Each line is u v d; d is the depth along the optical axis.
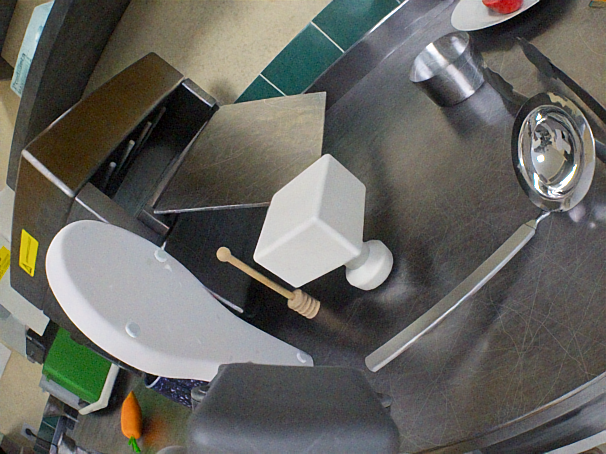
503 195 0.234
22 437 0.944
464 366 0.180
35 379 1.225
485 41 0.376
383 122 0.467
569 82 0.209
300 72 0.676
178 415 0.407
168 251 0.345
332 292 0.331
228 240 0.420
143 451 0.416
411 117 0.415
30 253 0.356
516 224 0.210
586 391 0.115
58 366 0.620
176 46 0.648
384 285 0.282
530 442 0.276
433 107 0.387
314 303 0.328
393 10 0.569
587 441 0.144
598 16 0.220
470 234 0.241
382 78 0.574
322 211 0.224
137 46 0.644
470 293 0.184
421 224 0.291
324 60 0.658
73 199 0.295
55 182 0.280
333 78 0.661
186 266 0.352
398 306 0.255
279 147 0.402
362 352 0.253
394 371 0.218
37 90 0.450
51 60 0.431
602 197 0.160
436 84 0.338
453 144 0.318
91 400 0.665
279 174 0.357
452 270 0.235
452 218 0.265
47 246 0.341
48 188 0.283
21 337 0.837
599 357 0.114
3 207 0.694
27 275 0.394
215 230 0.413
